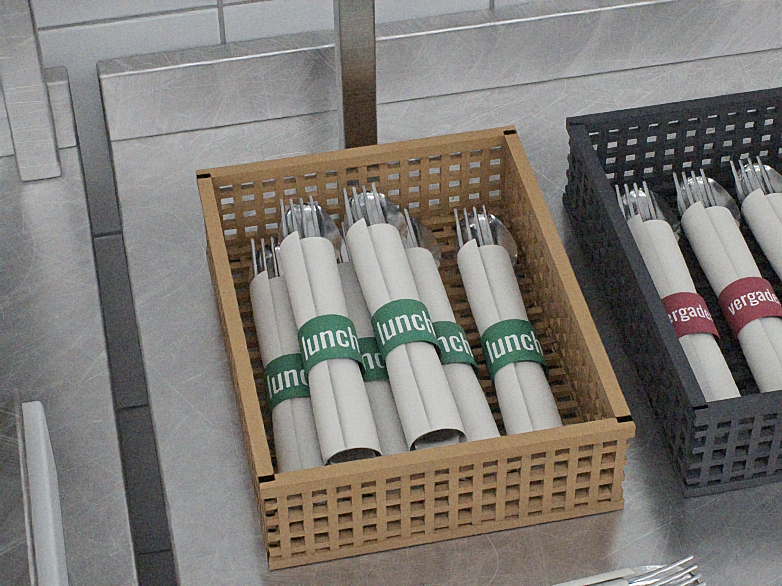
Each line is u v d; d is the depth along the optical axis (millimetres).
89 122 1381
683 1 1379
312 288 1162
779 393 1074
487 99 1390
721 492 1119
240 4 1339
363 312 1184
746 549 1088
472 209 1290
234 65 1335
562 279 1144
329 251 1191
